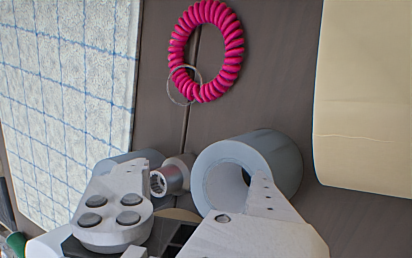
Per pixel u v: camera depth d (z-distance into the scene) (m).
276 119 0.183
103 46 0.237
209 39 0.188
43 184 0.399
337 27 0.054
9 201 1.348
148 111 0.243
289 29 0.159
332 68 0.060
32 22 0.278
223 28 0.170
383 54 0.053
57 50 0.273
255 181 0.118
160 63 0.217
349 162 0.077
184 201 0.260
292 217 0.091
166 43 0.207
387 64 0.054
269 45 0.168
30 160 0.394
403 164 0.069
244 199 0.199
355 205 0.175
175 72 0.201
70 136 0.316
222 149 0.162
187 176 0.219
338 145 0.073
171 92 0.222
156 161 0.243
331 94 0.063
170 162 0.222
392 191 0.085
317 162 0.084
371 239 0.177
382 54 0.053
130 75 0.233
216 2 0.168
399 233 0.167
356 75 0.058
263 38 0.168
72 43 0.257
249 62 0.179
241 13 0.170
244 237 0.071
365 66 0.056
